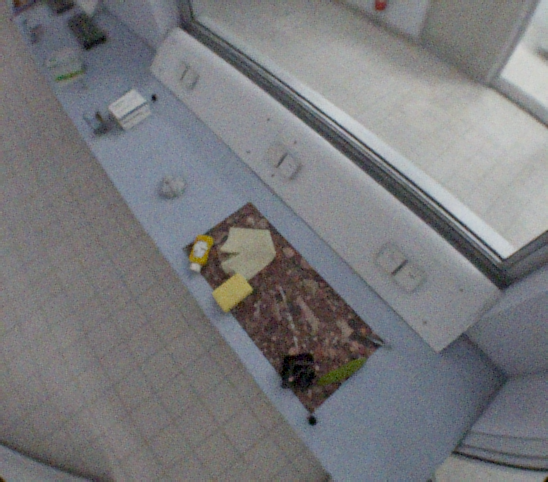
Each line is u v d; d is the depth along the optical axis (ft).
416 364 3.465
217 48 5.300
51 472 4.680
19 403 5.808
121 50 6.358
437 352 3.498
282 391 3.375
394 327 3.664
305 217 4.315
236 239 4.163
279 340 3.622
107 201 8.065
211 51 5.201
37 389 5.958
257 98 4.622
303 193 4.304
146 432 5.644
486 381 3.340
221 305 3.657
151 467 5.361
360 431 3.171
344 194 3.992
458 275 3.346
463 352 3.502
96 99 5.630
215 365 6.213
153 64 5.877
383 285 3.797
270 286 3.919
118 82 5.836
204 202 4.512
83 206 8.012
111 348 6.372
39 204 8.084
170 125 5.235
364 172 3.953
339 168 4.012
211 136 5.096
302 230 4.276
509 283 3.245
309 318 3.731
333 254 4.106
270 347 3.588
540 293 2.370
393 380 3.396
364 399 3.317
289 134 4.365
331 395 3.343
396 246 3.688
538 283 2.557
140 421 5.733
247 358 3.540
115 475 5.275
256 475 5.311
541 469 1.808
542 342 2.619
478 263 3.478
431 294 3.505
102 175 8.466
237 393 5.971
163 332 6.523
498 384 3.316
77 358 6.270
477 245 3.399
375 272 3.840
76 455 5.408
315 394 3.352
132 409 5.832
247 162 4.791
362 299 3.826
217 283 3.950
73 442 5.517
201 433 5.646
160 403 5.889
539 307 2.450
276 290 3.895
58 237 7.604
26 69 11.127
